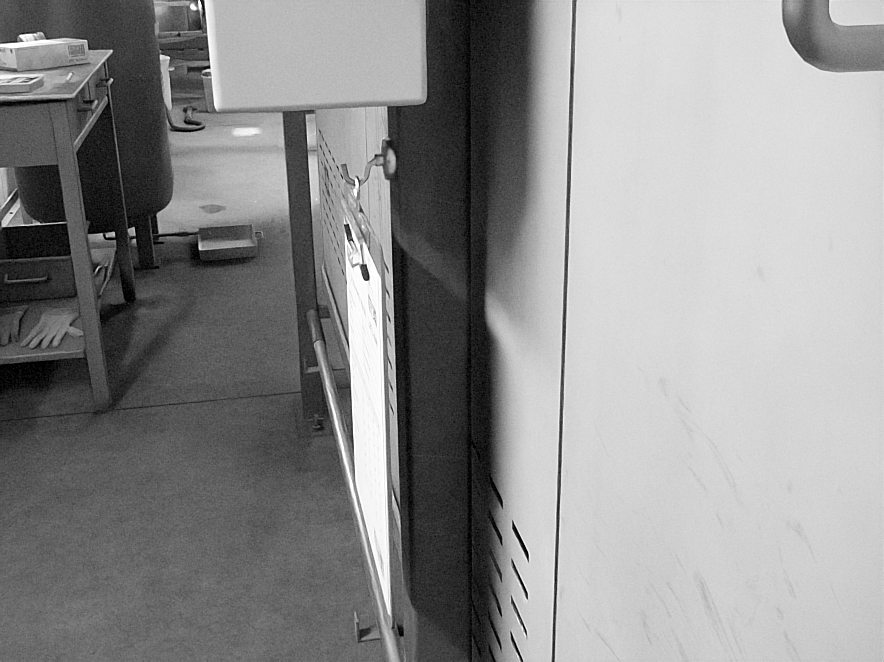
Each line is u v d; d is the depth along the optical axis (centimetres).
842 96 31.2
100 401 289.5
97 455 267.9
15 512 242.1
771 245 36.2
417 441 84.0
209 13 54.5
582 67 54.1
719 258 40.3
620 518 54.4
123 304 375.1
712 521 43.0
